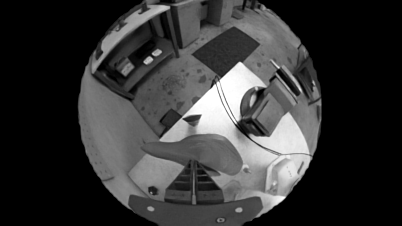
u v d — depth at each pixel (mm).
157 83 1409
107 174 232
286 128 404
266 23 1795
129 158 490
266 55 1532
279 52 1571
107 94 776
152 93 1381
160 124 1303
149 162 378
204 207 65
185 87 1396
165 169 374
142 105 1349
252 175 367
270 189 318
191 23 1155
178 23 1036
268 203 319
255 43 1575
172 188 96
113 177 263
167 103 1355
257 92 436
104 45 584
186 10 895
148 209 52
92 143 262
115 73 1244
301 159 365
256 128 307
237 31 1627
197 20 1170
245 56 1504
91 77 553
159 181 362
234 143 396
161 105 1349
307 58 814
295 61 1559
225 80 445
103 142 371
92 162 178
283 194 217
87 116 331
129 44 1178
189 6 855
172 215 53
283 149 385
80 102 263
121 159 419
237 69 457
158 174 369
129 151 544
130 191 285
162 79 1420
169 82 1411
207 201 77
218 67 1452
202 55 1492
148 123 1303
